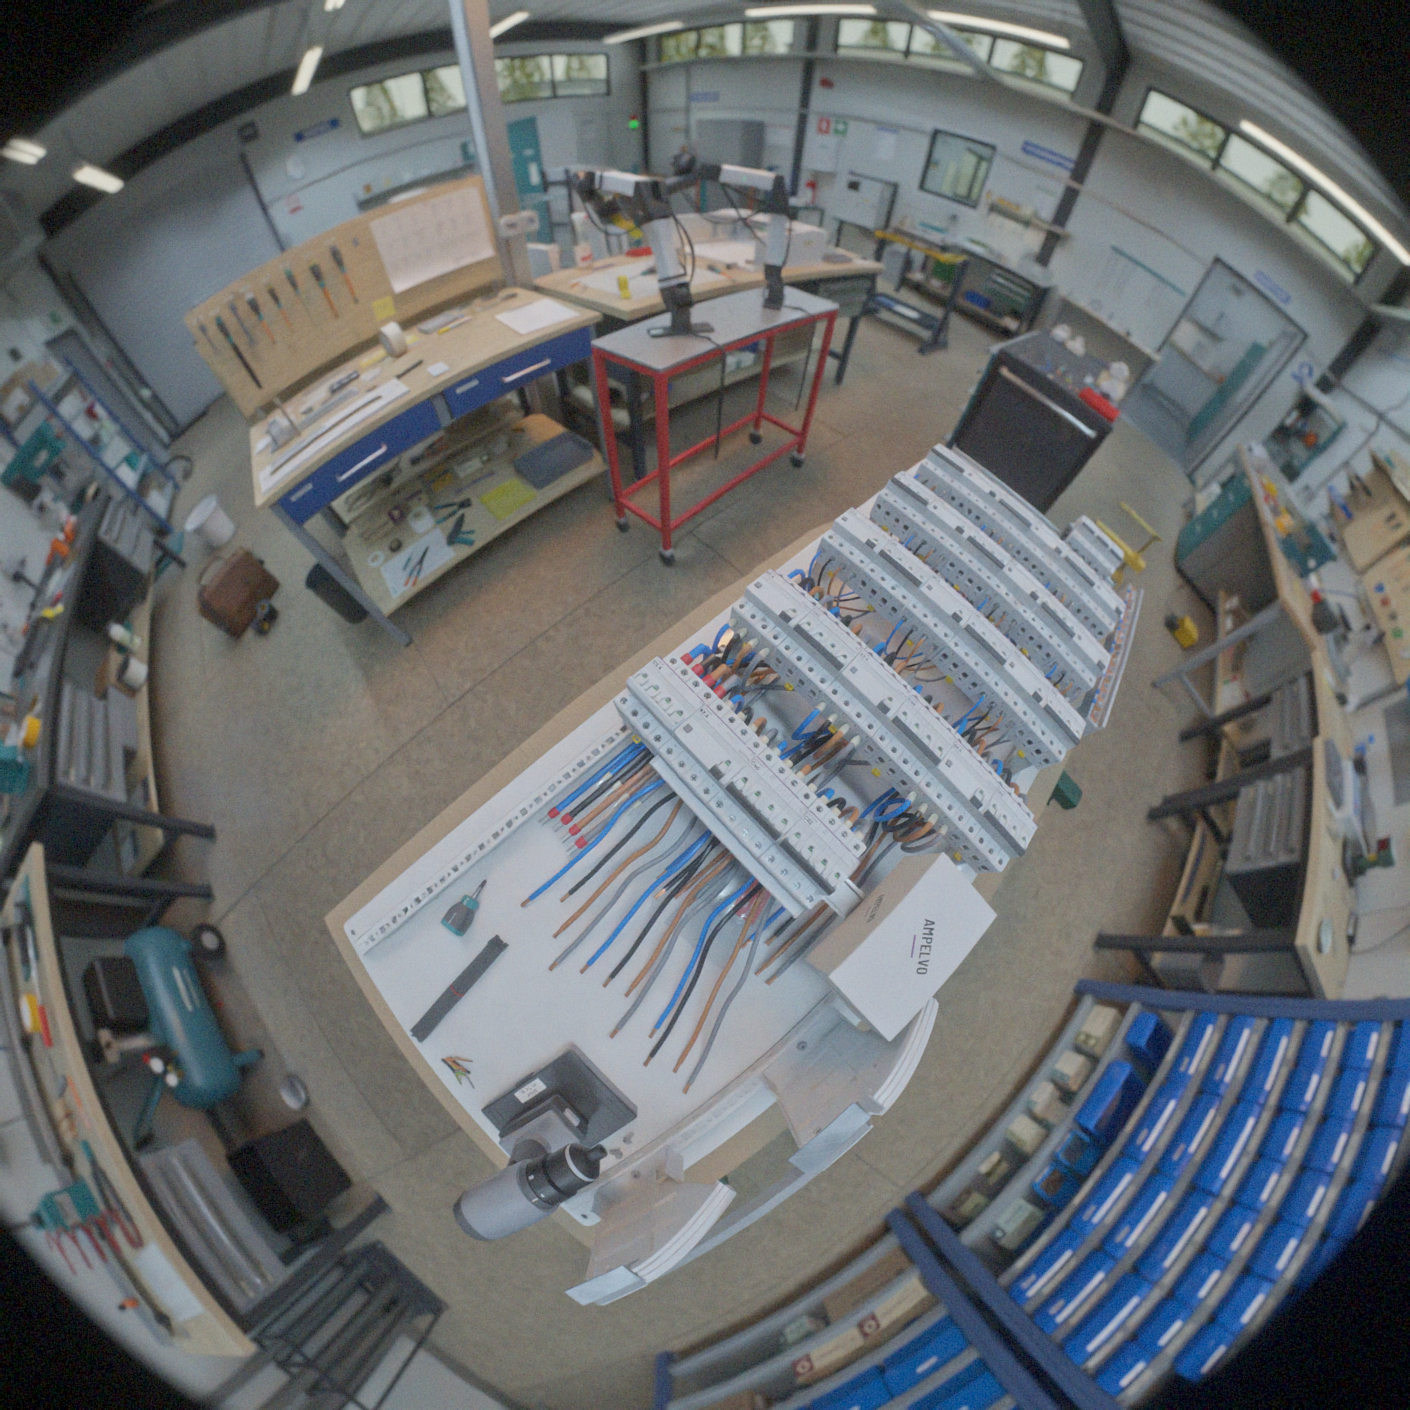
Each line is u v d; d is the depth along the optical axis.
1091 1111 0.584
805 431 1.811
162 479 2.201
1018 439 1.355
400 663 1.573
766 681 0.643
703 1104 0.407
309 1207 0.500
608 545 1.800
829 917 0.503
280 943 1.097
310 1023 0.988
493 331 1.084
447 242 0.982
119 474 1.452
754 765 0.406
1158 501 2.278
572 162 2.530
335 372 1.081
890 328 2.989
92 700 0.803
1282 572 0.810
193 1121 0.531
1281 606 0.786
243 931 1.090
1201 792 1.098
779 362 2.119
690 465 2.017
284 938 1.108
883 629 0.682
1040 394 1.119
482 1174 0.829
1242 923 0.731
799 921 0.508
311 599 1.716
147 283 1.427
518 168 2.557
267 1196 0.478
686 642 0.667
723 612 0.690
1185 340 2.804
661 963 0.465
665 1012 0.455
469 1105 0.390
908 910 0.332
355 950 0.467
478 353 1.014
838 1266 0.663
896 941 0.321
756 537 1.825
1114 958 1.074
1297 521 1.018
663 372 0.984
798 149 3.062
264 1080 0.841
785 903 0.385
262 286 0.661
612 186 0.736
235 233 1.870
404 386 0.939
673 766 0.425
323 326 0.922
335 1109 0.855
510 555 1.784
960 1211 0.657
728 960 0.460
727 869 0.516
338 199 2.474
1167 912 1.114
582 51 2.195
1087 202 1.584
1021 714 0.446
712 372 2.039
